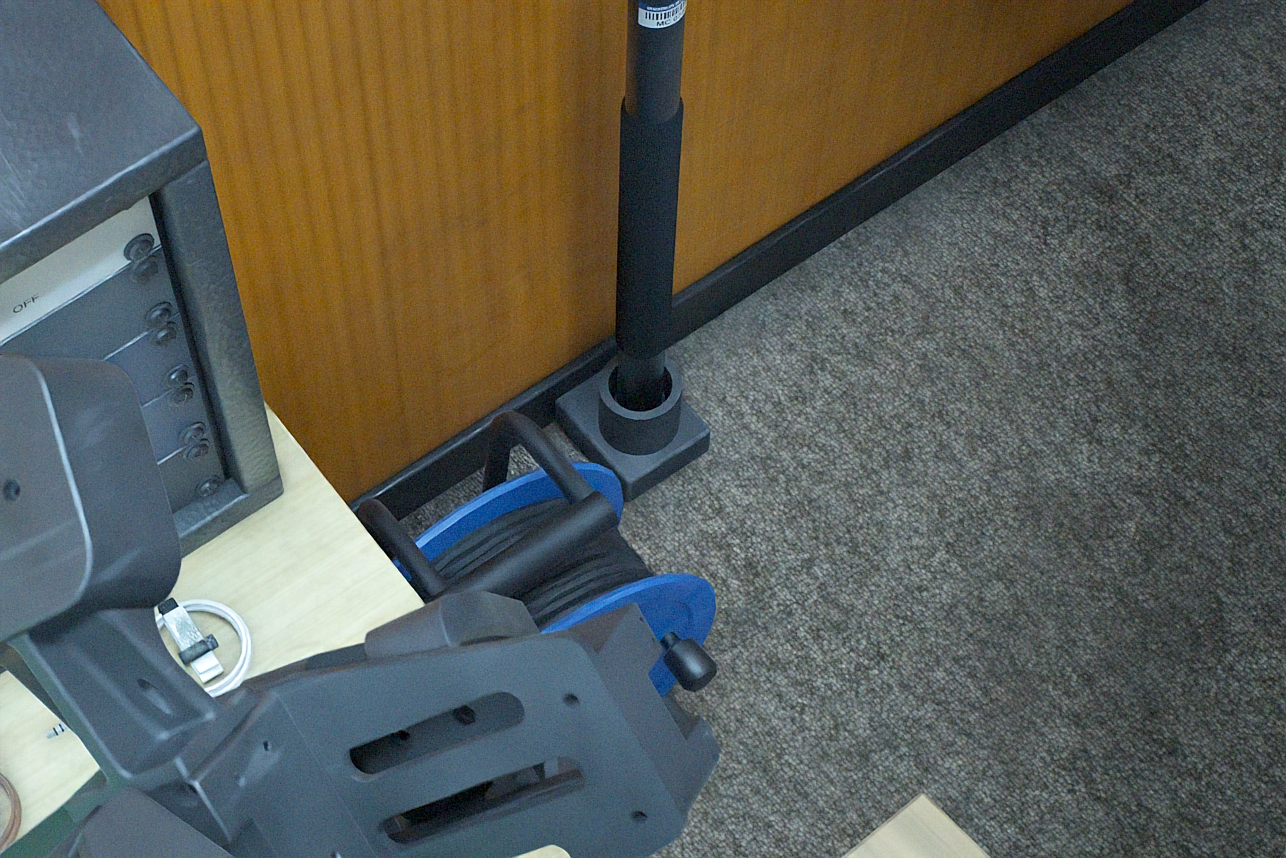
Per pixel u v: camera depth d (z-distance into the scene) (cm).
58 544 41.9
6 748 100.4
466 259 169.8
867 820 177.4
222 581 102.7
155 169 81.5
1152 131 200.7
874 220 200.2
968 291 196.1
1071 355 192.4
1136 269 195.2
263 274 156.5
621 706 42.6
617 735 42.7
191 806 43.1
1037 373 192.1
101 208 81.4
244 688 45.0
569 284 181.3
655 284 170.0
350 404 176.0
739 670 183.9
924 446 190.4
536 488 162.6
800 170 188.7
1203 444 187.6
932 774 178.4
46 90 82.8
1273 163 198.0
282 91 142.8
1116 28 199.3
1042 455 188.8
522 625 53.8
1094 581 183.7
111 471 42.7
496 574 150.9
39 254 81.4
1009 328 194.2
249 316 159.3
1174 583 182.8
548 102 160.4
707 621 169.2
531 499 163.5
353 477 184.9
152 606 43.7
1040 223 198.1
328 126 148.2
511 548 151.8
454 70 151.4
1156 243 196.0
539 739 43.5
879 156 194.7
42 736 100.5
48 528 42.1
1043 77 198.5
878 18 177.4
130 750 43.8
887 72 184.6
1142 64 203.8
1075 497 186.9
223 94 139.8
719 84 171.5
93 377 43.3
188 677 43.8
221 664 101.0
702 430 189.5
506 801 46.3
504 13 149.8
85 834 41.1
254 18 136.2
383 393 177.6
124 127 81.7
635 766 42.8
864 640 183.7
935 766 178.7
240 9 134.9
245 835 44.0
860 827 177.3
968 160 201.6
